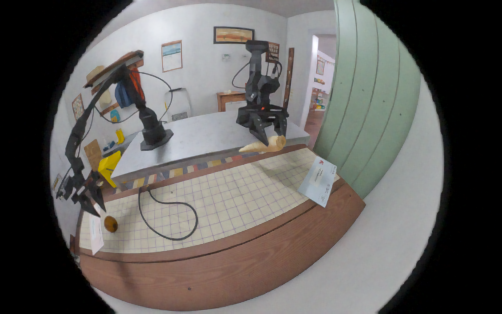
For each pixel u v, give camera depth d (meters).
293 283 0.144
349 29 0.163
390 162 0.281
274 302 0.095
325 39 1.542
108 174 1.001
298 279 0.152
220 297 0.141
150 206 0.287
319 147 0.717
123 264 0.126
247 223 0.280
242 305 0.118
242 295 0.148
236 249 0.231
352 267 0.067
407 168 0.091
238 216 0.294
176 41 0.962
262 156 0.479
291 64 1.711
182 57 1.208
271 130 0.601
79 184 0.087
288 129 0.622
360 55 0.224
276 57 1.711
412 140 0.099
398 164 0.172
